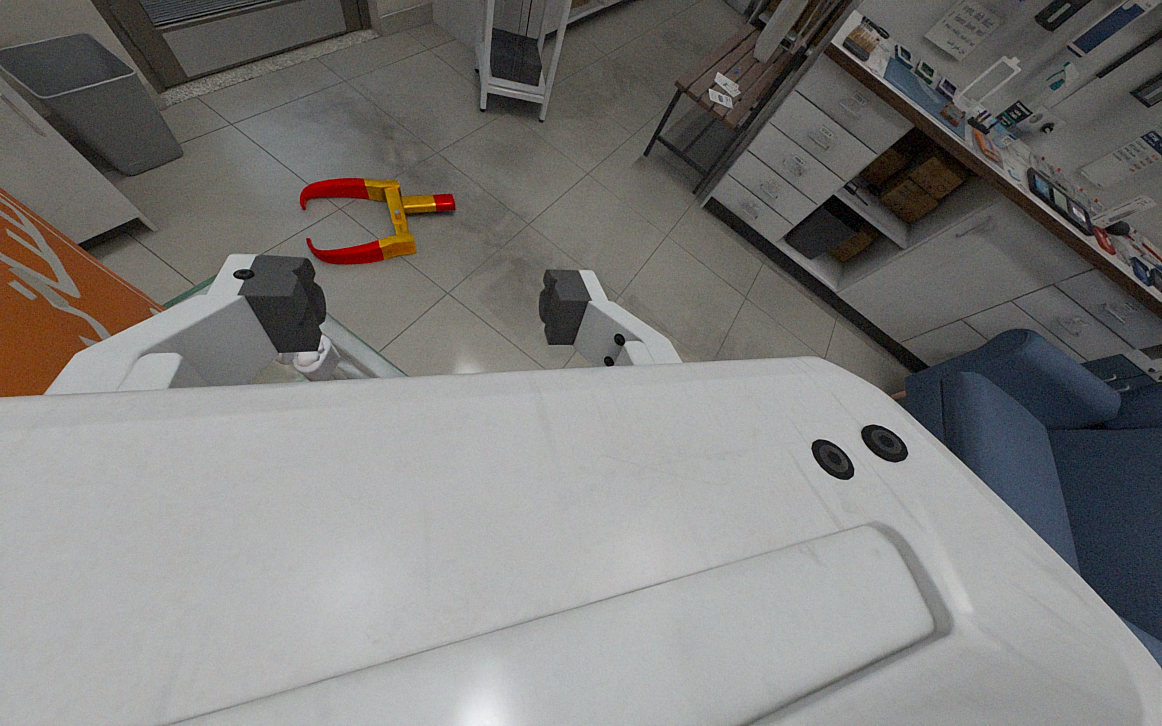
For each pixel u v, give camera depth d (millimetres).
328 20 1767
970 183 1711
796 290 2203
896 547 59
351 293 1376
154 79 1407
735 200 2063
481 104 1925
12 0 1030
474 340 1453
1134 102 1478
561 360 1537
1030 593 51
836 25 1768
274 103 1593
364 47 1887
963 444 1556
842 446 68
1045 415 1728
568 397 60
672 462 57
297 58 1721
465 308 1494
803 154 1739
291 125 1576
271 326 78
